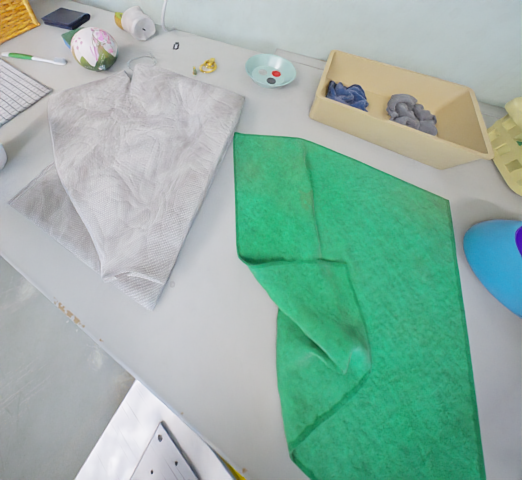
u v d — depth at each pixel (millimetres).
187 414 203
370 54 500
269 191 337
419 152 355
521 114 331
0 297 923
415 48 453
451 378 215
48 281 268
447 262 277
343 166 364
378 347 229
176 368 222
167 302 255
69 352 819
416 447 190
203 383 215
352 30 484
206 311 250
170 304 254
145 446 427
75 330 857
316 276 260
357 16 462
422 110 417
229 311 250
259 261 279
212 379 217
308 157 375
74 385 768
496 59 407
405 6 415
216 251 288
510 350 229
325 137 405
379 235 297
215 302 255
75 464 667
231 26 617
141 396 467
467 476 181
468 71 438
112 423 444
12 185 347
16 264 279
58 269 276
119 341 234
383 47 479
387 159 375
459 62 435
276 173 357
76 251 277
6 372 788
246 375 219
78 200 317
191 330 240
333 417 201
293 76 482
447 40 421
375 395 209
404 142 356
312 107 415
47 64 553
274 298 249
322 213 316
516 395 210
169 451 418
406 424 198
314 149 386
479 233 267
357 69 467
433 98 427
